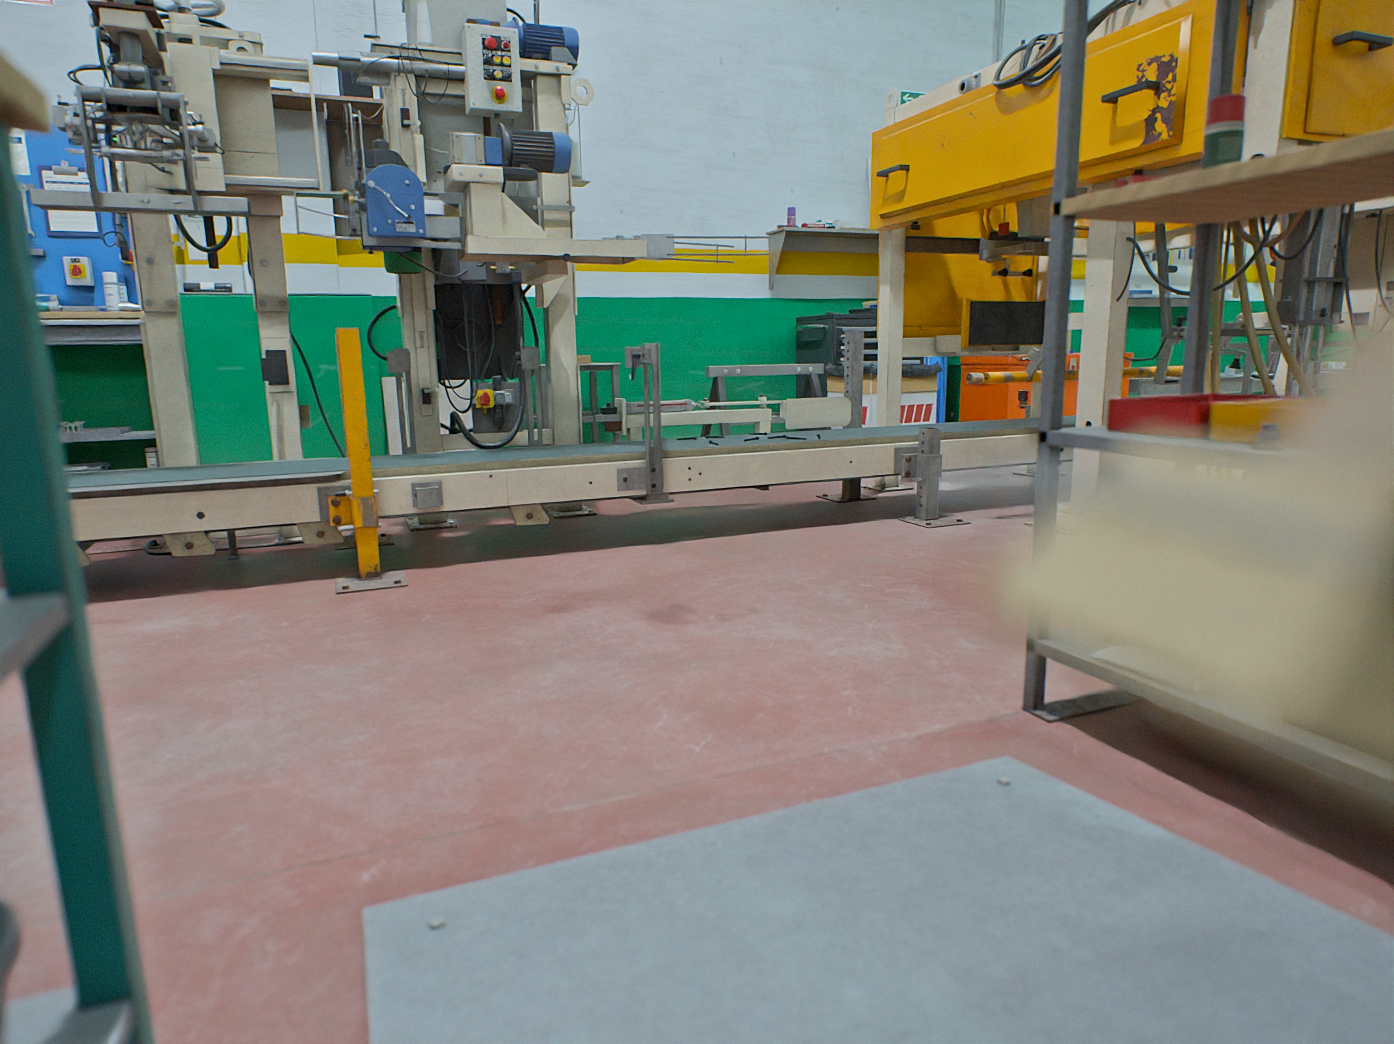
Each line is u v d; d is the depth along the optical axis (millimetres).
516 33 3116
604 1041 813
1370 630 99
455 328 3451
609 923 1006
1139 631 117
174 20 2868
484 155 2849
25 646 551
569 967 927
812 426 3672
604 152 5123
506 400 3443
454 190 2882
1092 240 2899
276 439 3191
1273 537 116
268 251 3067
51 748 652
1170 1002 826
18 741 1563
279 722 1623
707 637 2059
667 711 1640
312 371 4558
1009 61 3168
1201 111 2402
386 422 4794
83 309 4051
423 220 2670
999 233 3654
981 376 3182
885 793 1312
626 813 1280
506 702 1697
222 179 2861
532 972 922
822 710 1631
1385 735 89
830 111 5616
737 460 3111
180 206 2493
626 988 888
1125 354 6083
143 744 1541
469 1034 832
